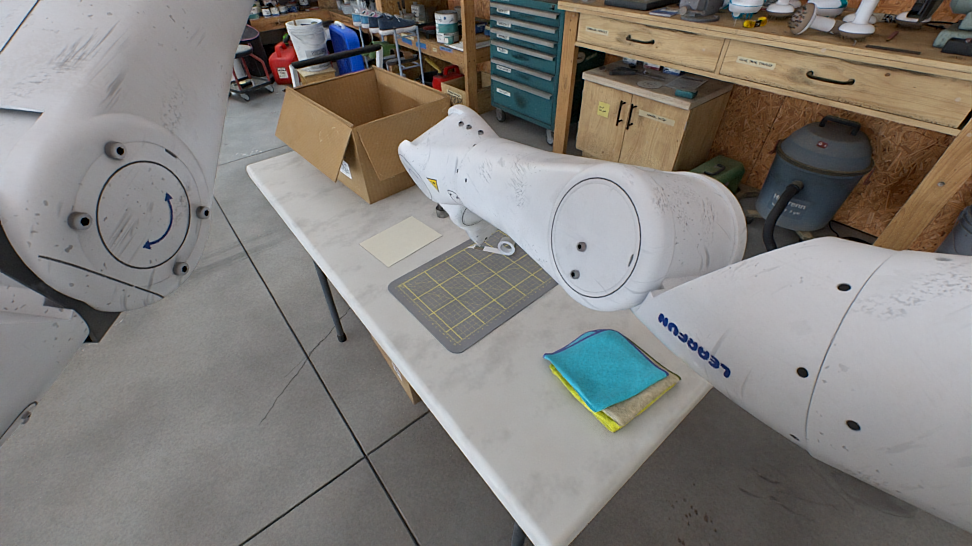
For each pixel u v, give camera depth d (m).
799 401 0.154
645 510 1.140
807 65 1.473
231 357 1.571
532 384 0.612
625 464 0.522
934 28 1.498
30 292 0.159
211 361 1.559
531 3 2.433
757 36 1.528
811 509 1.131
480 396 0.599
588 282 0.243
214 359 1.566
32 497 1.208
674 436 1.295
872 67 1.346
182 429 1.356
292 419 1.372
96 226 0.159
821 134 1.748
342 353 1.571
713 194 0.244
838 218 2.099
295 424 1.358
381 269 0.816
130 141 0.169
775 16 1.653
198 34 0.205
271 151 2.919
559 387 0.607
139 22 0.179
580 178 0.245
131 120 0.169
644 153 2.255
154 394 1.458
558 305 0.731
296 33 3.455
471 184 0.371
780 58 1.526
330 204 1.002
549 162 0.289
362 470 1.241
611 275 0.228
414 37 3.297
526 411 0.580
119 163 0.165
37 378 0.148
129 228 0.173
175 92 0.192
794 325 0.156
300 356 1.566
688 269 0.228
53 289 0.152
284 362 1.547
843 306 0.147
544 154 0.320
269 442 1.315
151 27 0.183
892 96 1.339
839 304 0.148
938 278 0.135
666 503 1.152
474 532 1.111
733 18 1.707
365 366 1.524
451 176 0.407
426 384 0.617
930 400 0.123
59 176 0.144
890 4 1.646
